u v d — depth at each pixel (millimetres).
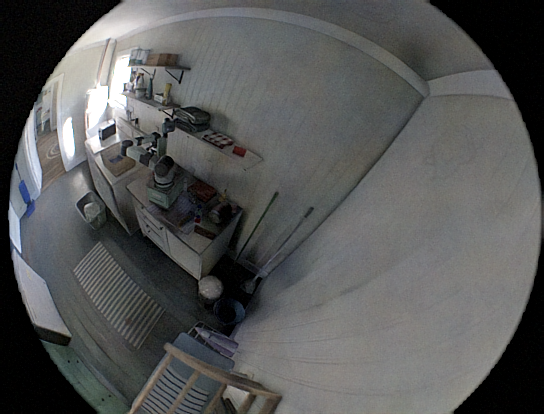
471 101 145
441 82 281
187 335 705
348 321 373
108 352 597
